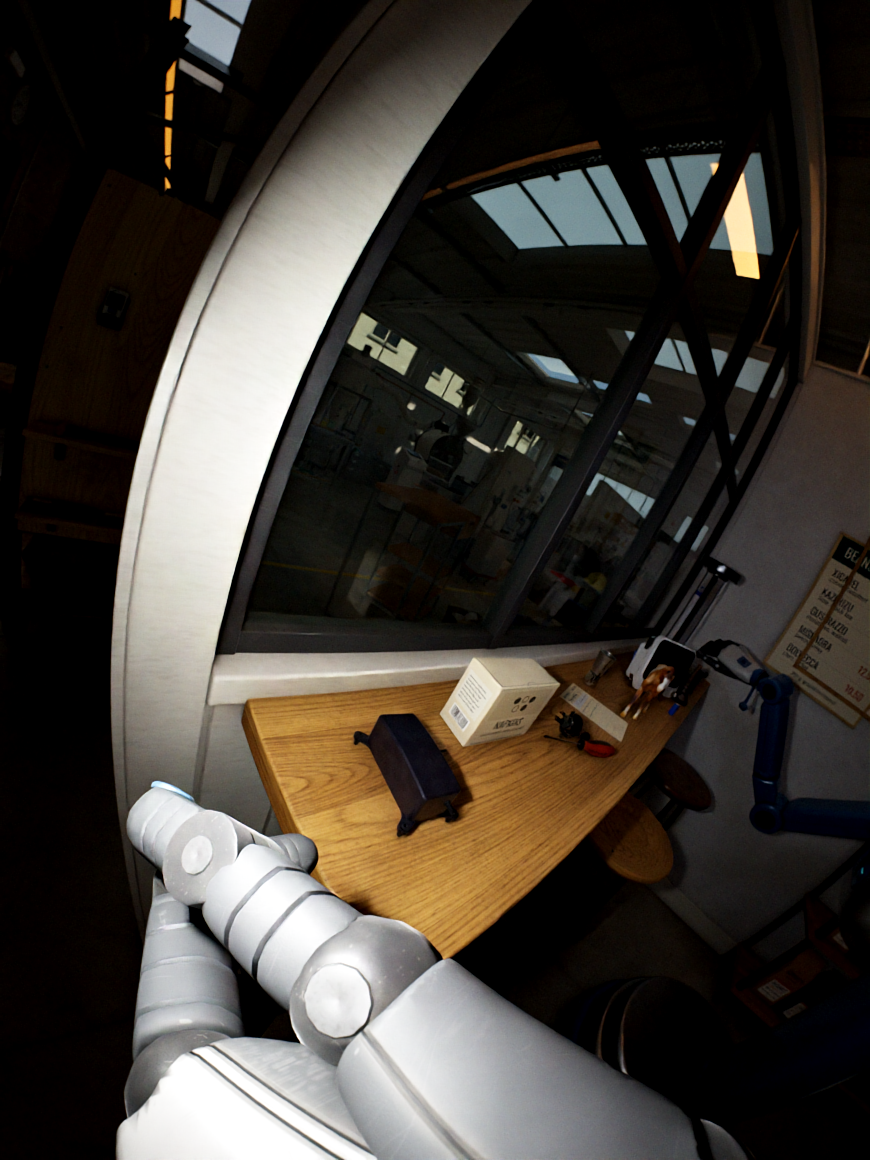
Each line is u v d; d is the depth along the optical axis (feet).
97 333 2.742
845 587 3.772
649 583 13.973
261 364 0.726
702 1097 1.361
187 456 0.728
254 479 0.857
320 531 13.111
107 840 2.449
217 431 0.744
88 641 4.198
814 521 4.161
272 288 0.649
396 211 0.753
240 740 1.271
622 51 3.127
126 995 1.508
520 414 32.515
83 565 4.420
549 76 4.161
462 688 1.534
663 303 1.641
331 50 0.388
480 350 24.998
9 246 6.570
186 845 0.227
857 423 3.729
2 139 3.655
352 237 0.675
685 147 3.565
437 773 1.055
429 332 23.781
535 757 1.622
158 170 10.205
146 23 3.218
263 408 0.782
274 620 1.308
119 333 2.888
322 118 0.482
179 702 1.016
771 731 2.912
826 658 3.856
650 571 35.355
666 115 3.979
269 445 0.837
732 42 1.034
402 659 1.691
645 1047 1.911
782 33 0.791
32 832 2.036
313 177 0.553
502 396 30.495
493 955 3.204
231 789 1.373
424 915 0.774
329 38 4.143
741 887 3.989
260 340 0.697
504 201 9.725
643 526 3.072
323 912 0.192
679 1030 2.083
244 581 1.071
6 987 1.022
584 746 1.777
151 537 0.758
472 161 7.475
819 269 2.664
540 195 8.758
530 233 10.954
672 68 3.015
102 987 1.454
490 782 1.352
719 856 4.332
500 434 32.690
